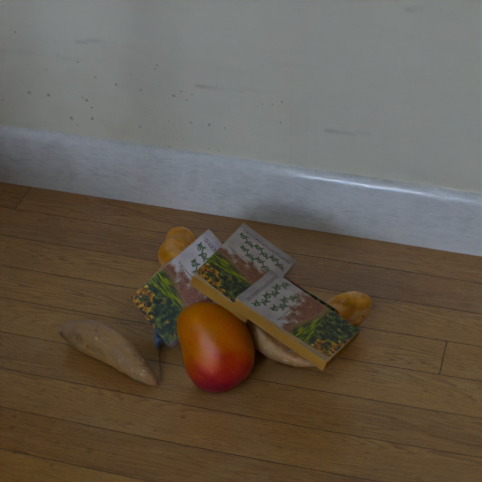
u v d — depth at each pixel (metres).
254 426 1.947
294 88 2.220
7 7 2.278
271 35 2.173
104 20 2.241
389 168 2.262
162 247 2.226
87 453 1.898
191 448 1.909
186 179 2.372
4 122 2.428
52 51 2.307
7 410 1.972
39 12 2.266
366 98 2.194
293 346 1.933
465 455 1.894
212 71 2.244
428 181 2.256
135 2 2.204
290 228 2.367
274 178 2.320
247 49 2.201
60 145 2.404
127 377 2.037
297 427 1.946
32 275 2.251
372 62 2.151
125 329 2.133
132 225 2.374
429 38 2.097
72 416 1.963
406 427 1.944
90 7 2.233
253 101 2.257
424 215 2.279
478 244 2.284
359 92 2.191
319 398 1.998
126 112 2.342
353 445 1.914
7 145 2.438
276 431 1.939
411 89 2.161
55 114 2.386
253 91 2.246
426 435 1.929
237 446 1.913
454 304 2.186
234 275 2.019
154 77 2.283
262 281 2.007
